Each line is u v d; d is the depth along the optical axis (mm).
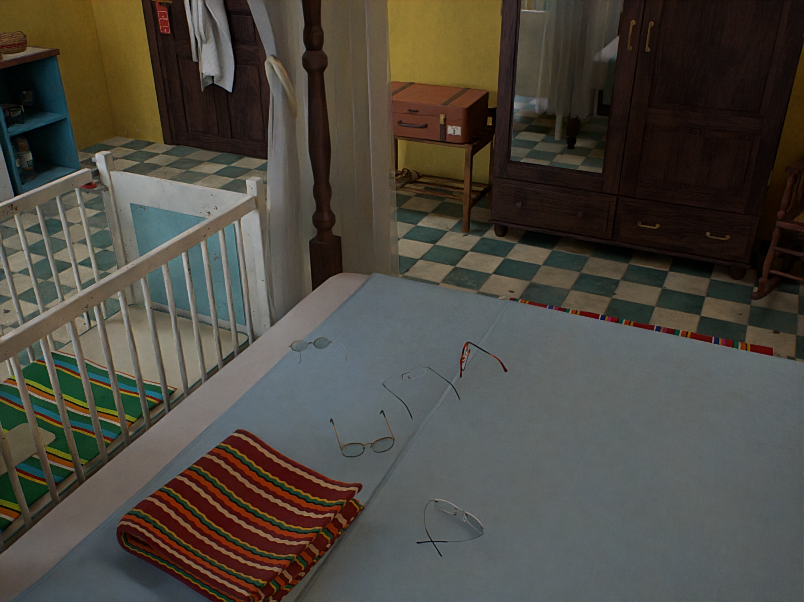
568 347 2125
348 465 1713
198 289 2687
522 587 1419
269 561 1413
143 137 5874
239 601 1349
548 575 1442
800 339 3360
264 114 5318
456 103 4104
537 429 1816
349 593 1409
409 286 2426
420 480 1668
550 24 3641
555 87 3762
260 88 5237
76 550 1503
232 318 2421
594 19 3547
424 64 4642
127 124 5885
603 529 1541
